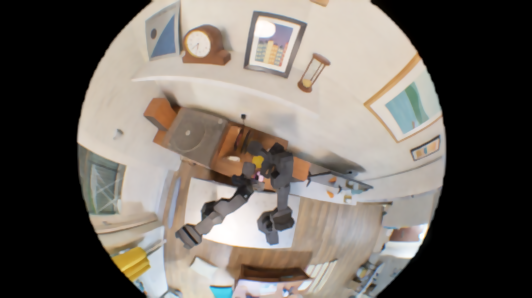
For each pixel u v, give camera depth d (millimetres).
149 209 930
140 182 786
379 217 1629
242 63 308
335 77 319
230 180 1441
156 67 263
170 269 699
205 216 567
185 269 812
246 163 425
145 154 686
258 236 720
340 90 361
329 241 1341
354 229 1456
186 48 213
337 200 1130
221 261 1035
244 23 212
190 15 137
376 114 334
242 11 162
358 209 1606
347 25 107
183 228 309
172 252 884
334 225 1447
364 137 538
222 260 1044
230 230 703
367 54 157
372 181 1071
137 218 635
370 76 223
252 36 200
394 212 1254
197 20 173
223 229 696
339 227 1443
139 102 458
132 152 513
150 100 570
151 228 753
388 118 302
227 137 839
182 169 1356
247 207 781
